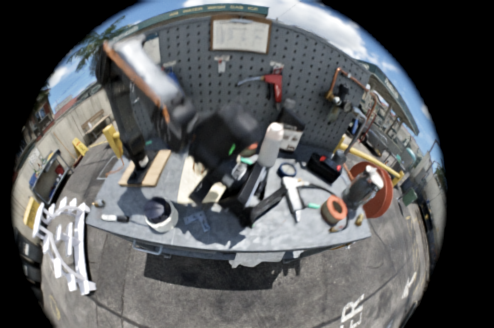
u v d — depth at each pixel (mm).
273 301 848
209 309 808
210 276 970
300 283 922
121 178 396
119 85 140
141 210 347
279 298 860
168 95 140
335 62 181
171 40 181
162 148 515
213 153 170
